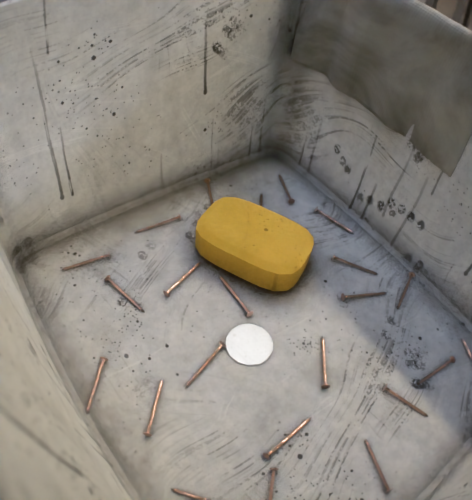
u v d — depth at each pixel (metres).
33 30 0.343
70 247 0.525
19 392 0.144
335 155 0.593
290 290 0.512
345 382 0.437
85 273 0.501
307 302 0.503
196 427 0.393
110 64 0.425
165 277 0.509
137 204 0.584
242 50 0.521
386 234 0.569
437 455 0.380
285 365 0.446
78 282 0.491
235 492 0.352
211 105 0.555
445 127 0.424
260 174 0.649
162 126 0.529
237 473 0.365
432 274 0.524
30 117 0.405
